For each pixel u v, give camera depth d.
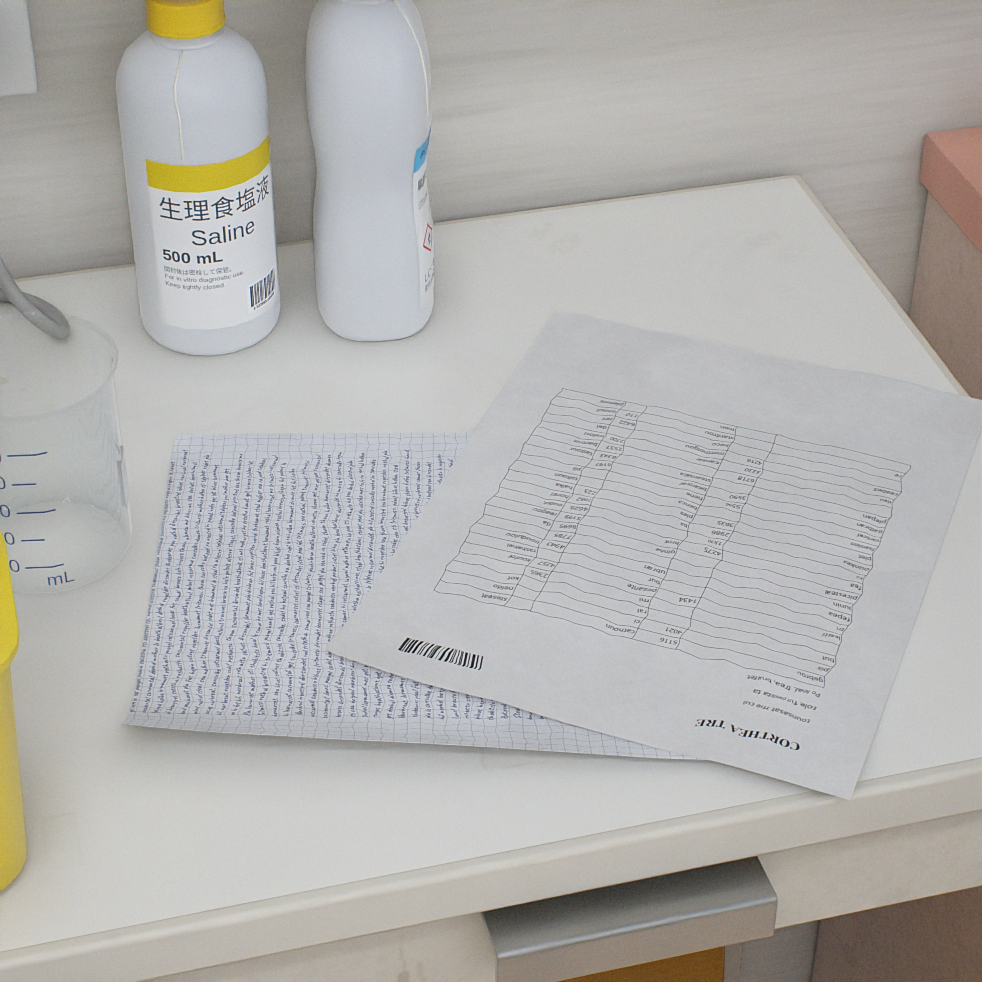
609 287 1.100
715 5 1.129
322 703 0.858
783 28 1.148
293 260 1.119
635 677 0.870
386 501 0.961
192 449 0.990
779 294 1.096
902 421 1.009
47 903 0.778
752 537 0.941
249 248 1.020
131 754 0.837
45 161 1.082
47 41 1.044
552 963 0.813
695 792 0.823
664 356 1.050
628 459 0.983
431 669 0.871
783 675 0.871
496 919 0.816
